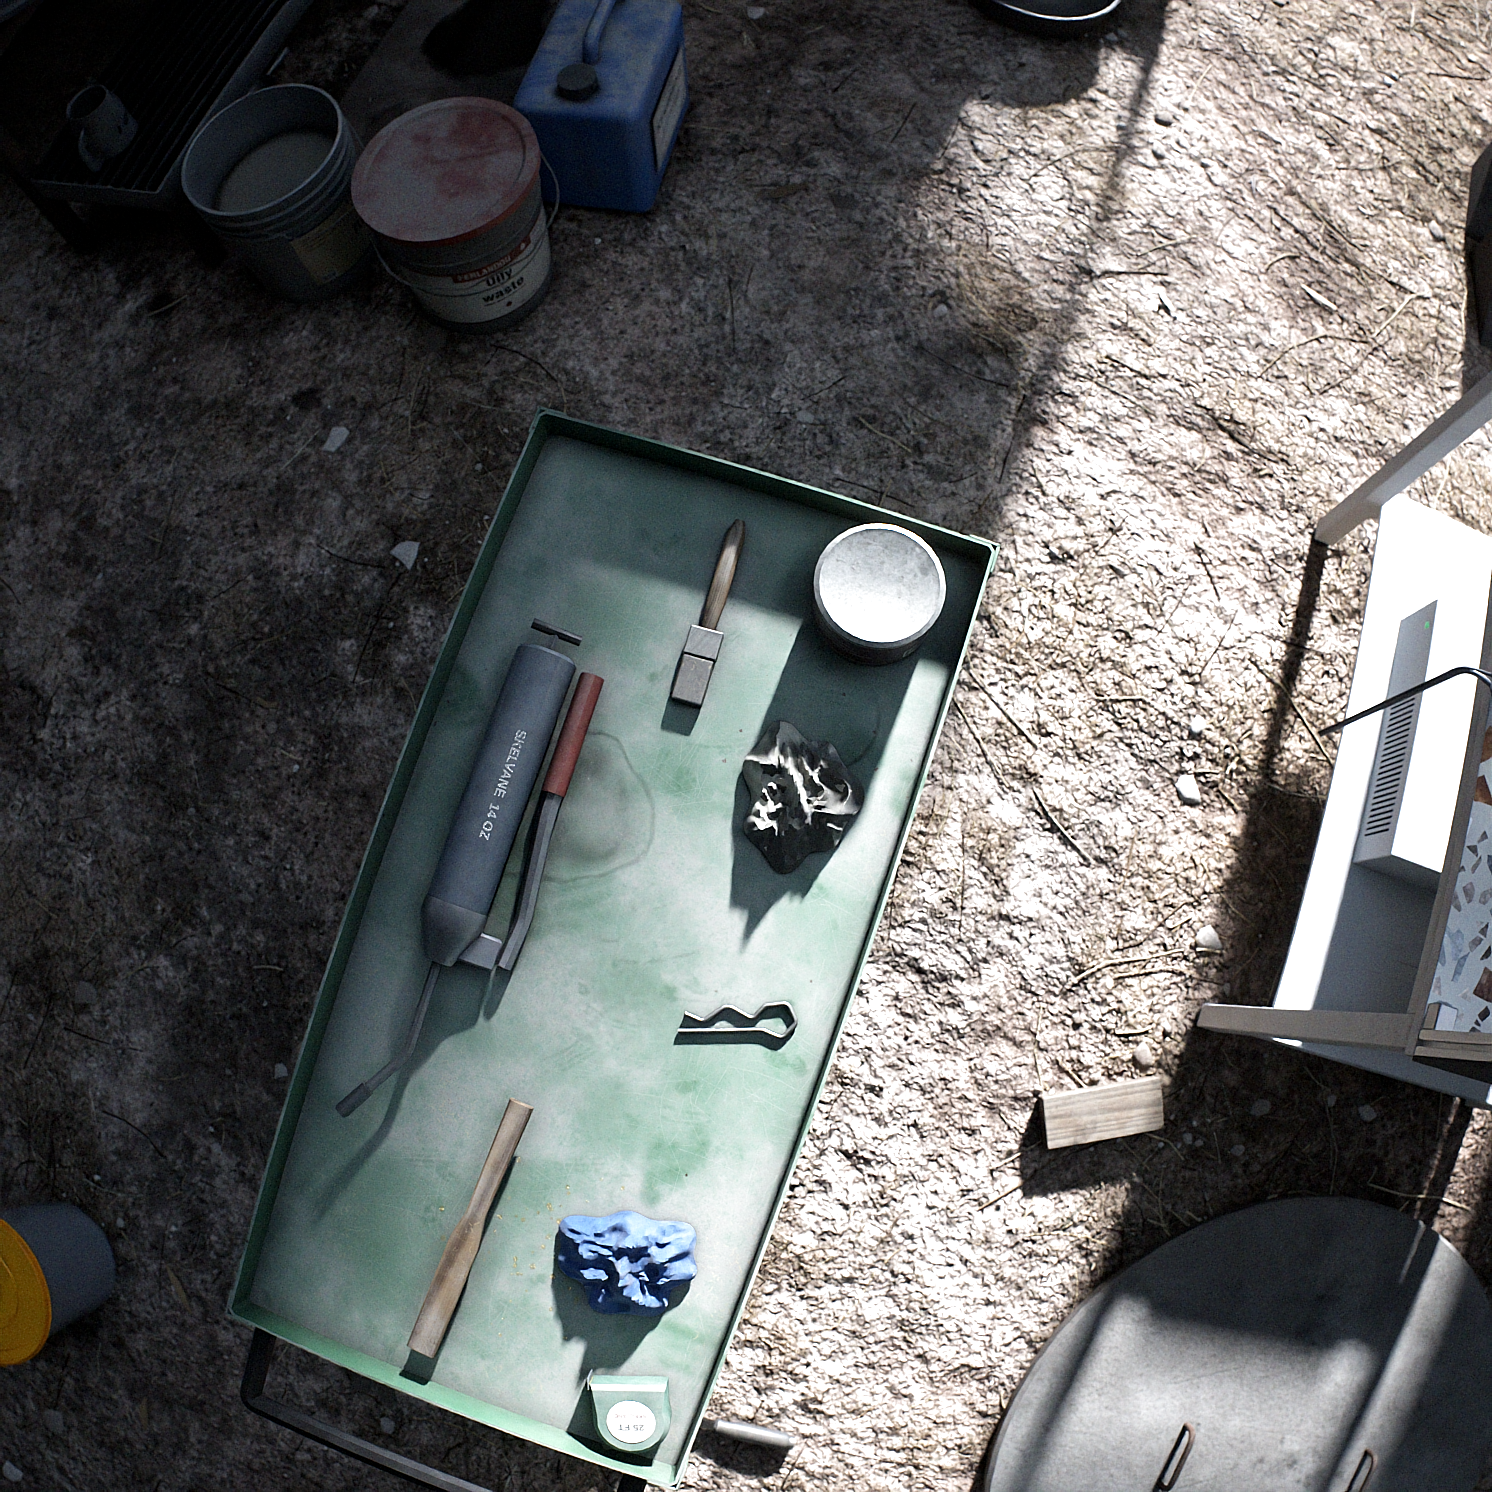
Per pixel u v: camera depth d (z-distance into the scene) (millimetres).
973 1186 1871
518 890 1116
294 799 1973
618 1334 1051
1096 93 2199
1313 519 2046
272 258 1930
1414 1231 1805
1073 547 2035
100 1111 1887
